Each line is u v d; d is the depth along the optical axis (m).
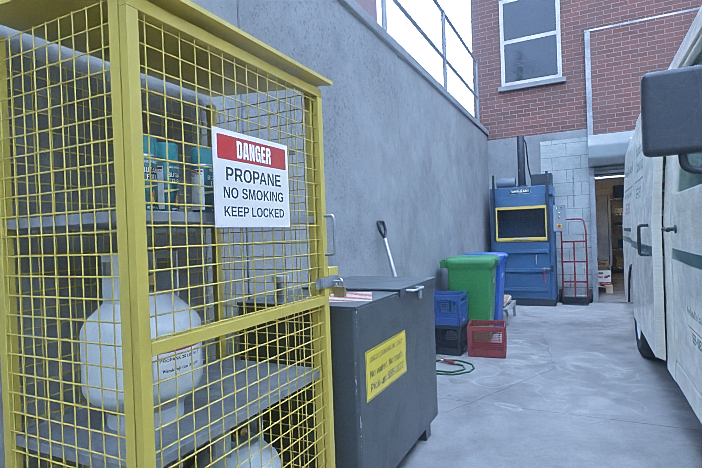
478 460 2.351
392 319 2.138
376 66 3.664
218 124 2.053
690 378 1.901
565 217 6.784
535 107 7.486
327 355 1.704
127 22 0.991
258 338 2.013
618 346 4.448
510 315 6.241
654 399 3.076
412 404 2.342
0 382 1.265
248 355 2.039
